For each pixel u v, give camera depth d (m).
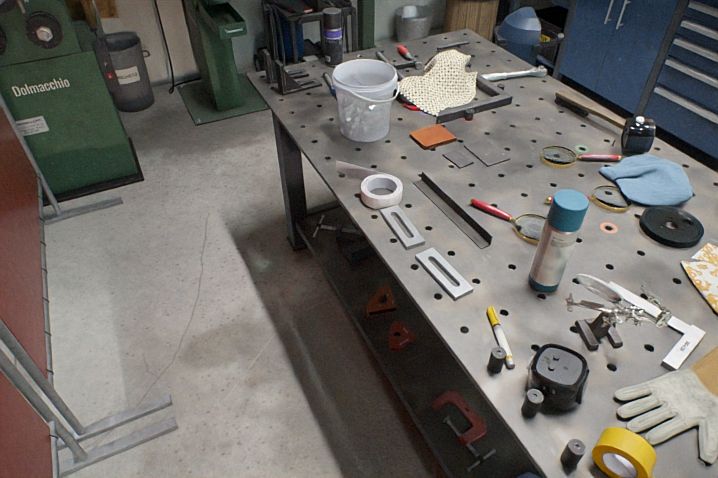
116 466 1.698
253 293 2.251
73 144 2.631
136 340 2.070
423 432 1.586
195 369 1.970
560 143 1.562
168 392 1.898
